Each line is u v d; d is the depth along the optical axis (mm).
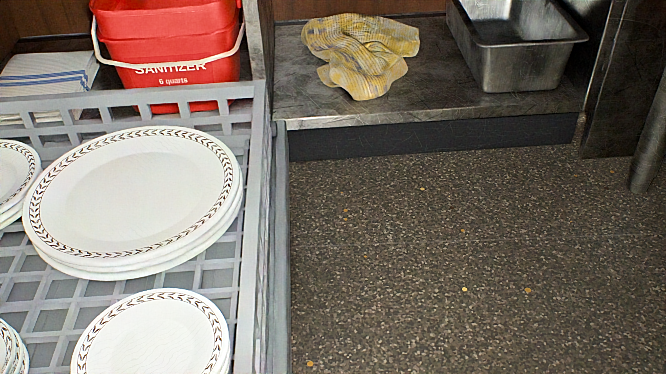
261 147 688
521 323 769
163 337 555
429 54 1088
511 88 965
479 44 898
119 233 664
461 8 999
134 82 918
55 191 717
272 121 870
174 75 911
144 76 909
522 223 911
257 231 580
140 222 676
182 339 553
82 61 1037
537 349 738
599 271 831
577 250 863
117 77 1066
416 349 745
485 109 951
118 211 692
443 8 1229
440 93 983
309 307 802
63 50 1159
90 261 614
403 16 1218
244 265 547
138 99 800
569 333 754
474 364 725
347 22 1084
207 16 850
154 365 532
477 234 897
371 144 1036
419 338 757
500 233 896
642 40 885
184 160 764
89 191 723
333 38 1060
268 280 657
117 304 576
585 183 978
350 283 832
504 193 966
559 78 961
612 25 867
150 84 920
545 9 1029
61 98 791
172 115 830
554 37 995
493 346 744
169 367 530
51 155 849
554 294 803
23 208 683
